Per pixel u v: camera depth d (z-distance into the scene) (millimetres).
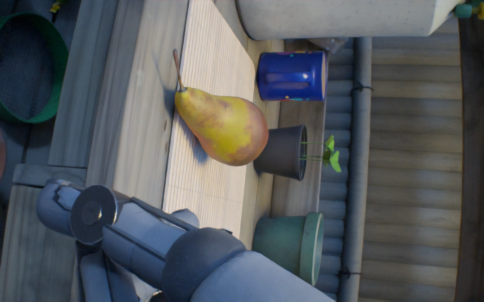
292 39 801
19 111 838
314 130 754
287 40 805
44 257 330
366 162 907
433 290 813
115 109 292
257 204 665
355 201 894
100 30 357
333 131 960
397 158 889
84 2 373
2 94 789
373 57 949
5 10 770
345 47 985
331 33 512
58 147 351
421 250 838
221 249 86
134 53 296
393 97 921
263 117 379
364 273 874
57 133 354
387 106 917
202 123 348
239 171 541
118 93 294
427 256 829
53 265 325
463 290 603
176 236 94
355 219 888
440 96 879
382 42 947
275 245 629
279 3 480
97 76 348
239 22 520
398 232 862
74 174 338
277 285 76
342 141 945
